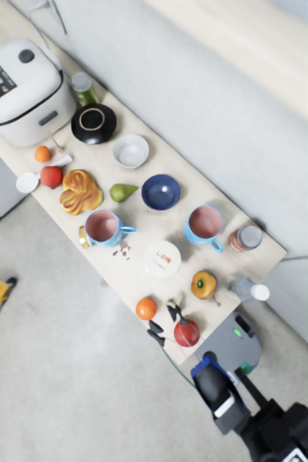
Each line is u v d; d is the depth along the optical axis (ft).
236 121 1.551
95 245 2.417
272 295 3.735
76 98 2.858
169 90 1.884
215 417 1.256
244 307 4.363
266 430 1.247
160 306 2.240
